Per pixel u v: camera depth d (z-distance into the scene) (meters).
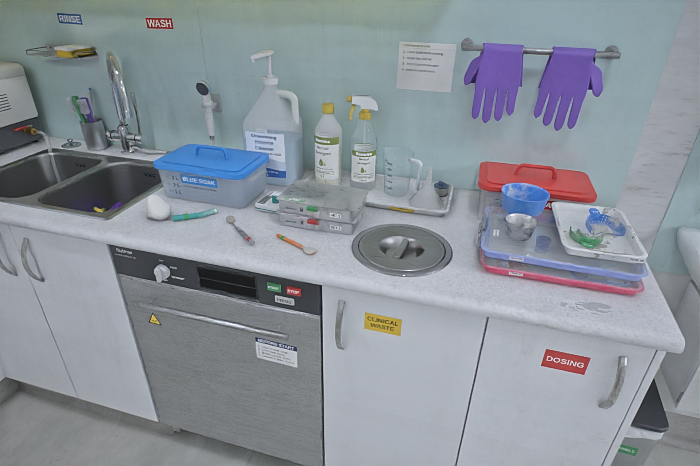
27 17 1.617
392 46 1.313
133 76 1.608
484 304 0.954
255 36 1.414
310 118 1.491
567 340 0.951
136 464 1.578
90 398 1.632
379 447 1.296
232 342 1.265
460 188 1.458
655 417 1.328
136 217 1.260
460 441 1.217
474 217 1.290
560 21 1.168
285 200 1.196
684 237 1.271
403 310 1.038
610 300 0.968
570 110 1.197
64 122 1.797
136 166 1.613
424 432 1.212
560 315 0.923
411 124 1.405
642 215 1.343
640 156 1.269
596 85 1.158
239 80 1.499
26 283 1.409
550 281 1.018
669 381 1.415
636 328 0.892
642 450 1.358
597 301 0.964
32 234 1.288
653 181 1.290
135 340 1.395
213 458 1.602
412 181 1.469
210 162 1.315
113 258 1.238
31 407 1.776
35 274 1.374
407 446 1.259
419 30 1.273
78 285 1.339
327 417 1.299
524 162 1.362
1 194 1.552
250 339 1.238
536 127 1.306
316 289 1.082
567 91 1.178
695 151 1.220
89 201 1.540
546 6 1.161
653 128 1.228
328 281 1.035
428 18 1.252
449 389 1.112
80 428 1.698
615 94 1.210
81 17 1.556
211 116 1.531
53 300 1.411
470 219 1.279
